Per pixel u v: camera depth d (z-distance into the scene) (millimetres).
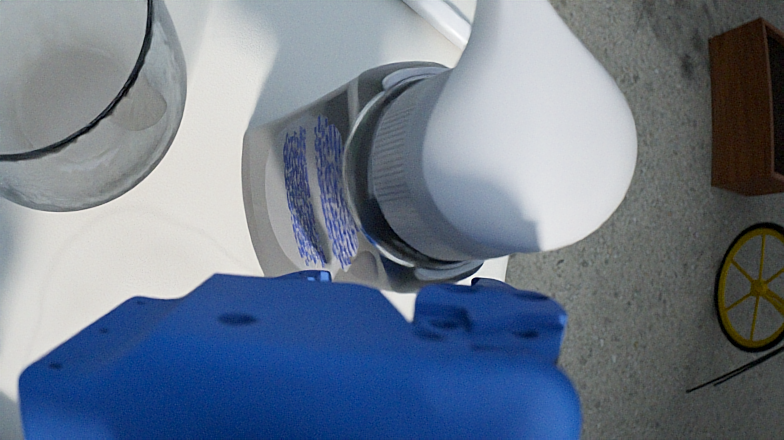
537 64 72
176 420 56
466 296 66
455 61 258
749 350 842
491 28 75
